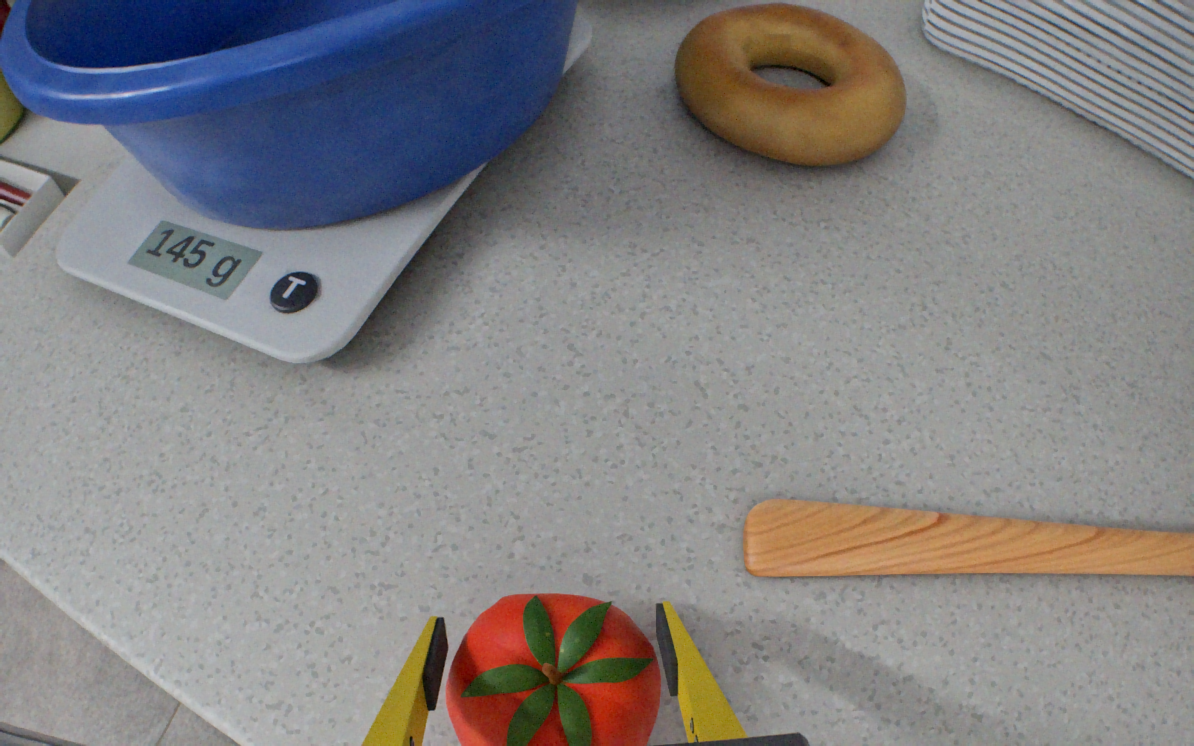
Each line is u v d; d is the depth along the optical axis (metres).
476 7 0.193
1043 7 0.367
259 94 0.190
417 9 0.186
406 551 0.270
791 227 0.312
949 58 0.354
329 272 0.283
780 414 0.284
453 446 0.282
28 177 0.486
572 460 0.280
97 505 0.278
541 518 0.273
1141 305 0.303
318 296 0.280
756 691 0.255
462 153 0.278
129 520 0.276
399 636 0.261
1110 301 0.303
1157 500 0.273
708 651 0.259
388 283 0.283
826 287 0.302
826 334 0.295
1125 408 0.286
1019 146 0.333
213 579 0.268
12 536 0.275
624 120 0.332
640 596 0.265
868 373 0.290
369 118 0.233
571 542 0.271
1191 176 0.334
